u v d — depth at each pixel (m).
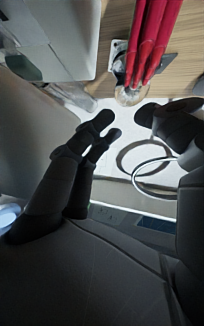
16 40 0.067
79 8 0.058
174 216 0.287
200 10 0.087
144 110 0.050
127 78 0.091
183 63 0.144
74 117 0.097
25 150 0.052
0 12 0.057
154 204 0.335
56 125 0.070
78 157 0.058
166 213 0.297
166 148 0.346
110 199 0.341
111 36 0.115
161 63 0.135
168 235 0.639
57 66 0.099
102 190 0.396
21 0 0.051
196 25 0.098
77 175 0.060
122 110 0.315
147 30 0.060
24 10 0.055
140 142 0.357
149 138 0.342
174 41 0.115
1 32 0.062
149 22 0.059
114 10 0.092
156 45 0.066
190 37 0.109
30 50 0.082
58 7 0.052
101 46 0.129
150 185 0.452
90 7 0.069
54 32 0.065
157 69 0.139
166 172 0.396
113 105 0.314
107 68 0.168
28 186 0.065
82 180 0.058
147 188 0.447
